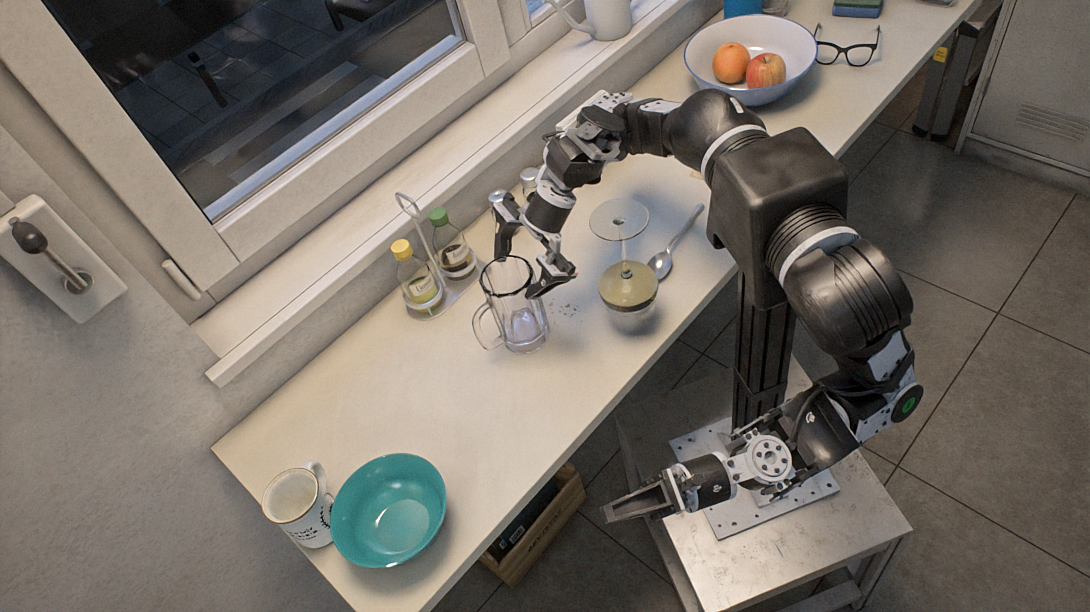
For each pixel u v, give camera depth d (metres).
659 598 1.741
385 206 1.206
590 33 1.387
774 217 0.790
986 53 2.389
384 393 1.126
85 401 0.931
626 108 1.074
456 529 0.969
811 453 0.843
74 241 0.803
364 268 1.153
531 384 1.092
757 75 1.367
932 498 1.781
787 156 0.813
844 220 0.792
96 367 0.921
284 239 1.165
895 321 0.739
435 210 1.153
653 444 1.471
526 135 1.298
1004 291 2.111
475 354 1.144
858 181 2.471
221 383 1.048
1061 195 2.294
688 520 1.363
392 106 1.179
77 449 0.953
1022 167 2.357
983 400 1.916
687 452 1.438
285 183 1.097
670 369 2.131
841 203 0.807
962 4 1.500
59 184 0.883
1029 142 2.272
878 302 0.722
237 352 1.059
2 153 0.739
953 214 2.317
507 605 1.788
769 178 0.796
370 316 1.229
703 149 0.909
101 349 0.915
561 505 1.815
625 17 1.375
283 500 0.969
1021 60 2.122
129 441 1.007
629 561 1.806
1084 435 1.815
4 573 0.955
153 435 1.031
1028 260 2.163
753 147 0.831
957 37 2.462
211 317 1.112
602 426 2.052
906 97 2.693
